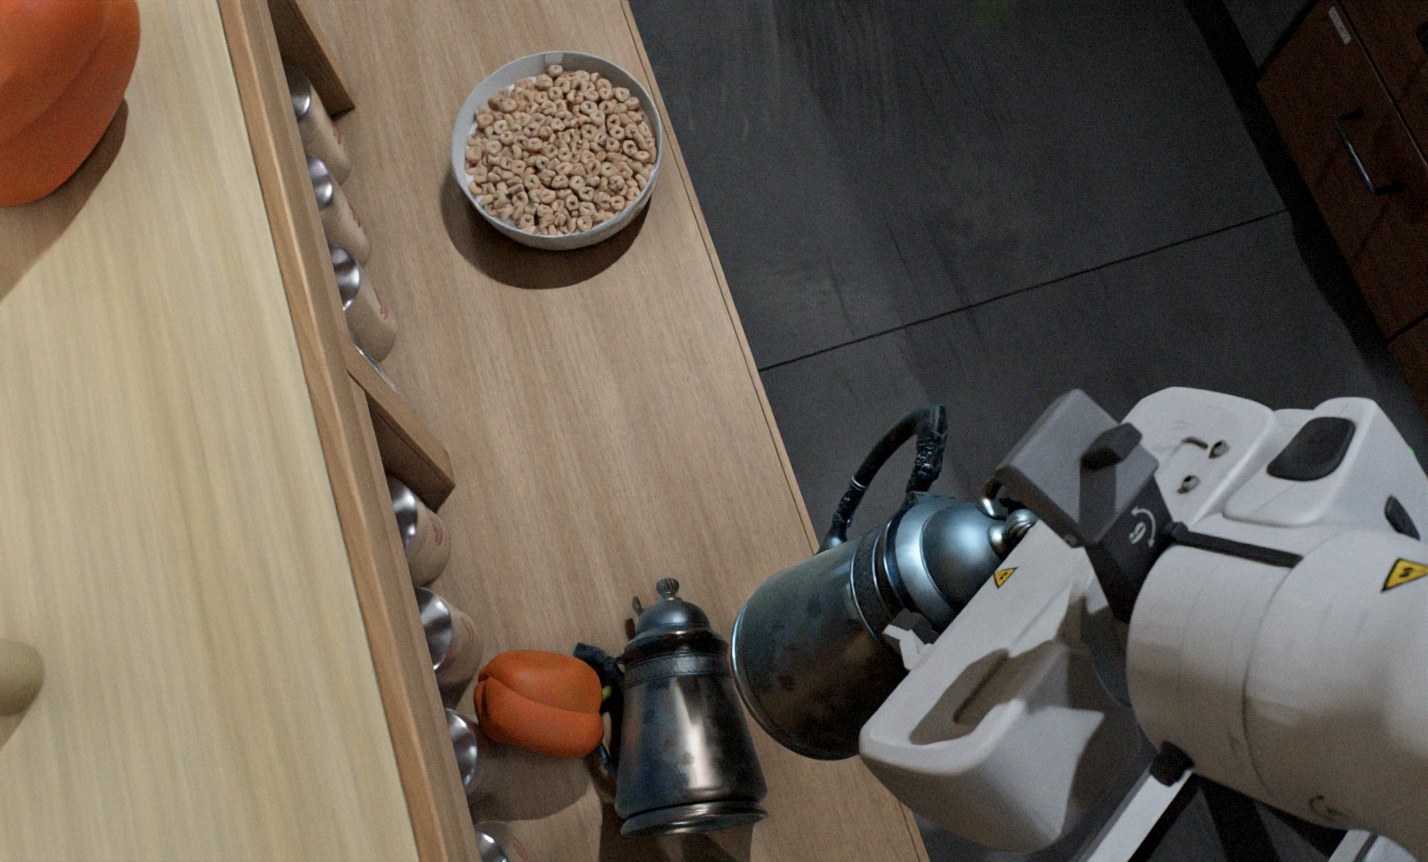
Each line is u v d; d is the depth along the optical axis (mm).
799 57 1854
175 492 377
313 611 366
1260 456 425
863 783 860
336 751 354
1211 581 350
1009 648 430
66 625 366
